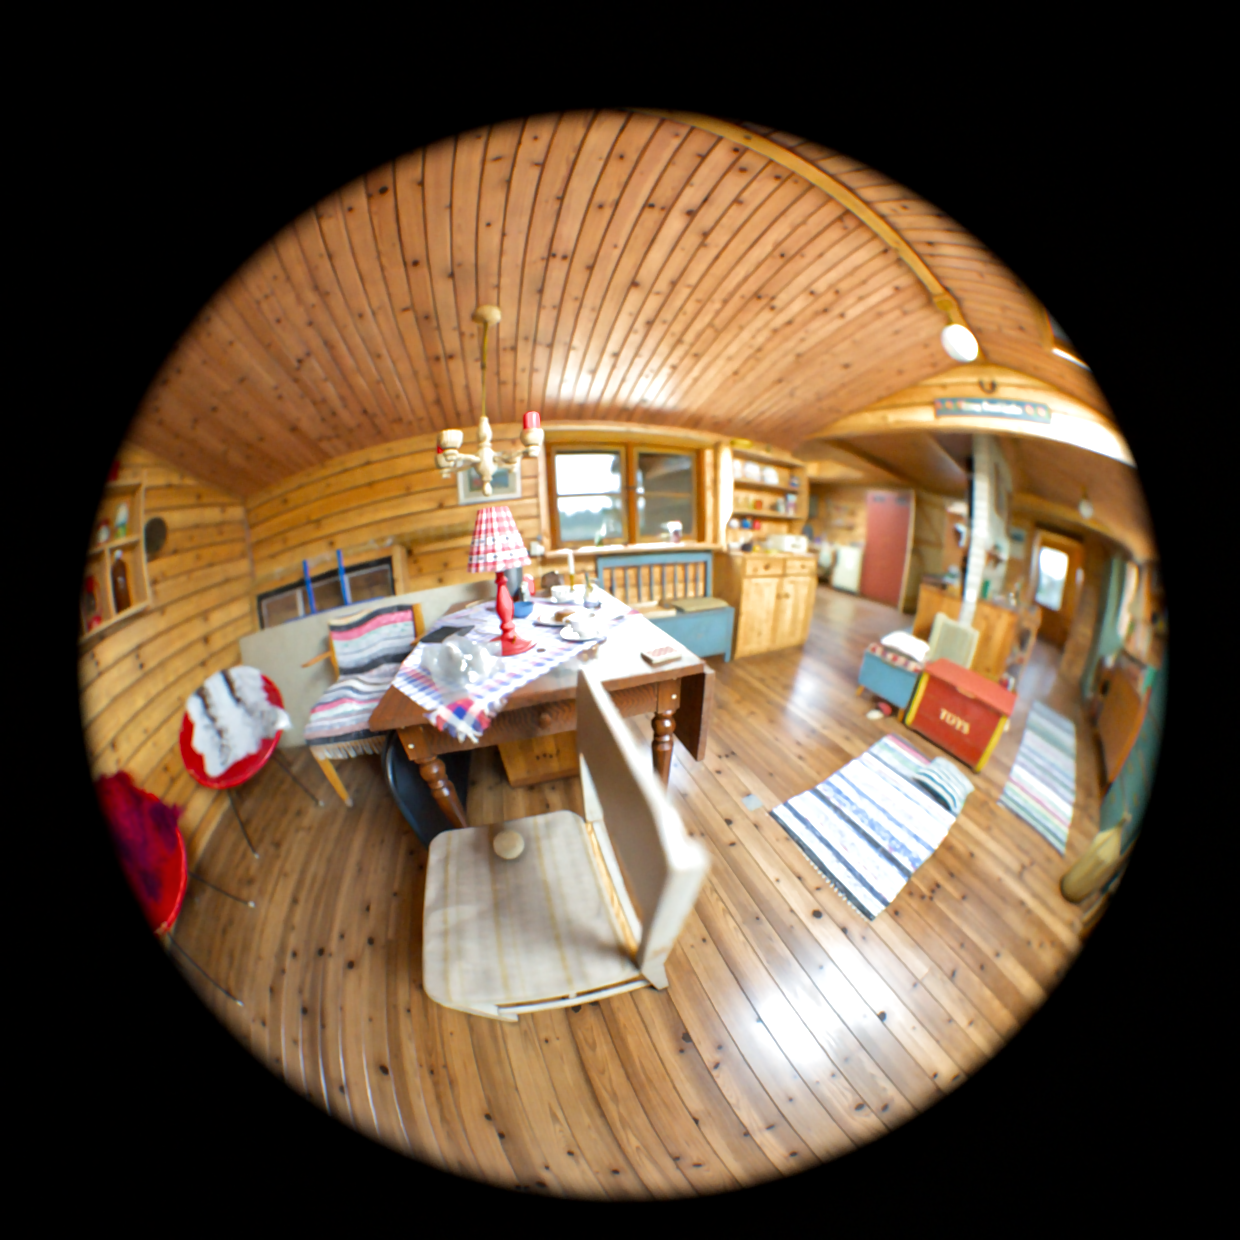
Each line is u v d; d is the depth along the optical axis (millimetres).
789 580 2371
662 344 1108
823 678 2126
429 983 286
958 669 1251
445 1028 365
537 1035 409
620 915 487
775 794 1206
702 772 1382
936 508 3047
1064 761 621
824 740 1489
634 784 310
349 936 529
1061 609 2113
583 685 526
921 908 541
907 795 1015
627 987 472
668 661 765
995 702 890
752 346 1076
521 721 722
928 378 860
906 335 626
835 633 3022
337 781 1020
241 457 706
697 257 545
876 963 449
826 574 5572
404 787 697
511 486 1832
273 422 681
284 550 1362
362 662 1278
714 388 1496
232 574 1044
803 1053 276
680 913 282
